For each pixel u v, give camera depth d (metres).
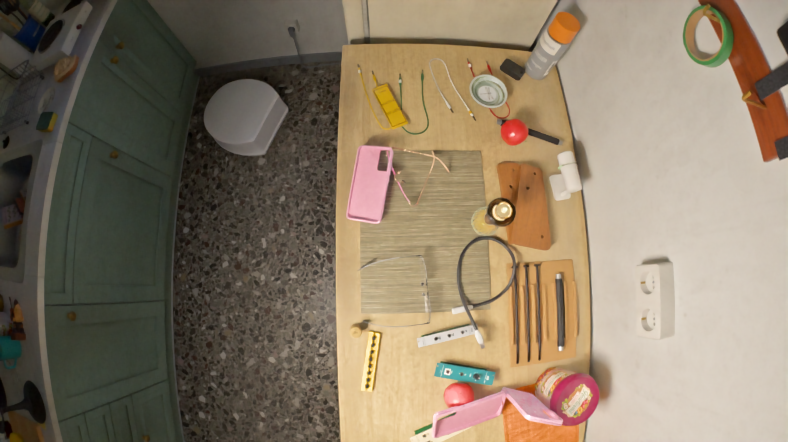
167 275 1.458
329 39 1.539
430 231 0.685
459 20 0.741
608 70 0.566
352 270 0.673
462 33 0.792
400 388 0.634
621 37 0.498
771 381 0.194
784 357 0.182
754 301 0.251
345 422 0.620
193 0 1.117
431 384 0.636
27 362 0.565
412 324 0.656
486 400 0.567
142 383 1.078
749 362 0.241
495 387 0.634
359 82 0.746
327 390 1.429
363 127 0.726
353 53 0.760
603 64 0.579
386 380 0.637
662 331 0.409
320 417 1.405
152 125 1.246
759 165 0.244
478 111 0.736
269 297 1.498
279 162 1.609
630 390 0.500
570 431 0.611
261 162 1.608
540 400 0.596
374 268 0.672
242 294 1.498
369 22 0.753
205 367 1.431
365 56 0.759
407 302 0.661
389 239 0.682
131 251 1.129
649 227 0.491
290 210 1.568
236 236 1.544
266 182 1.591
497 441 0.613
